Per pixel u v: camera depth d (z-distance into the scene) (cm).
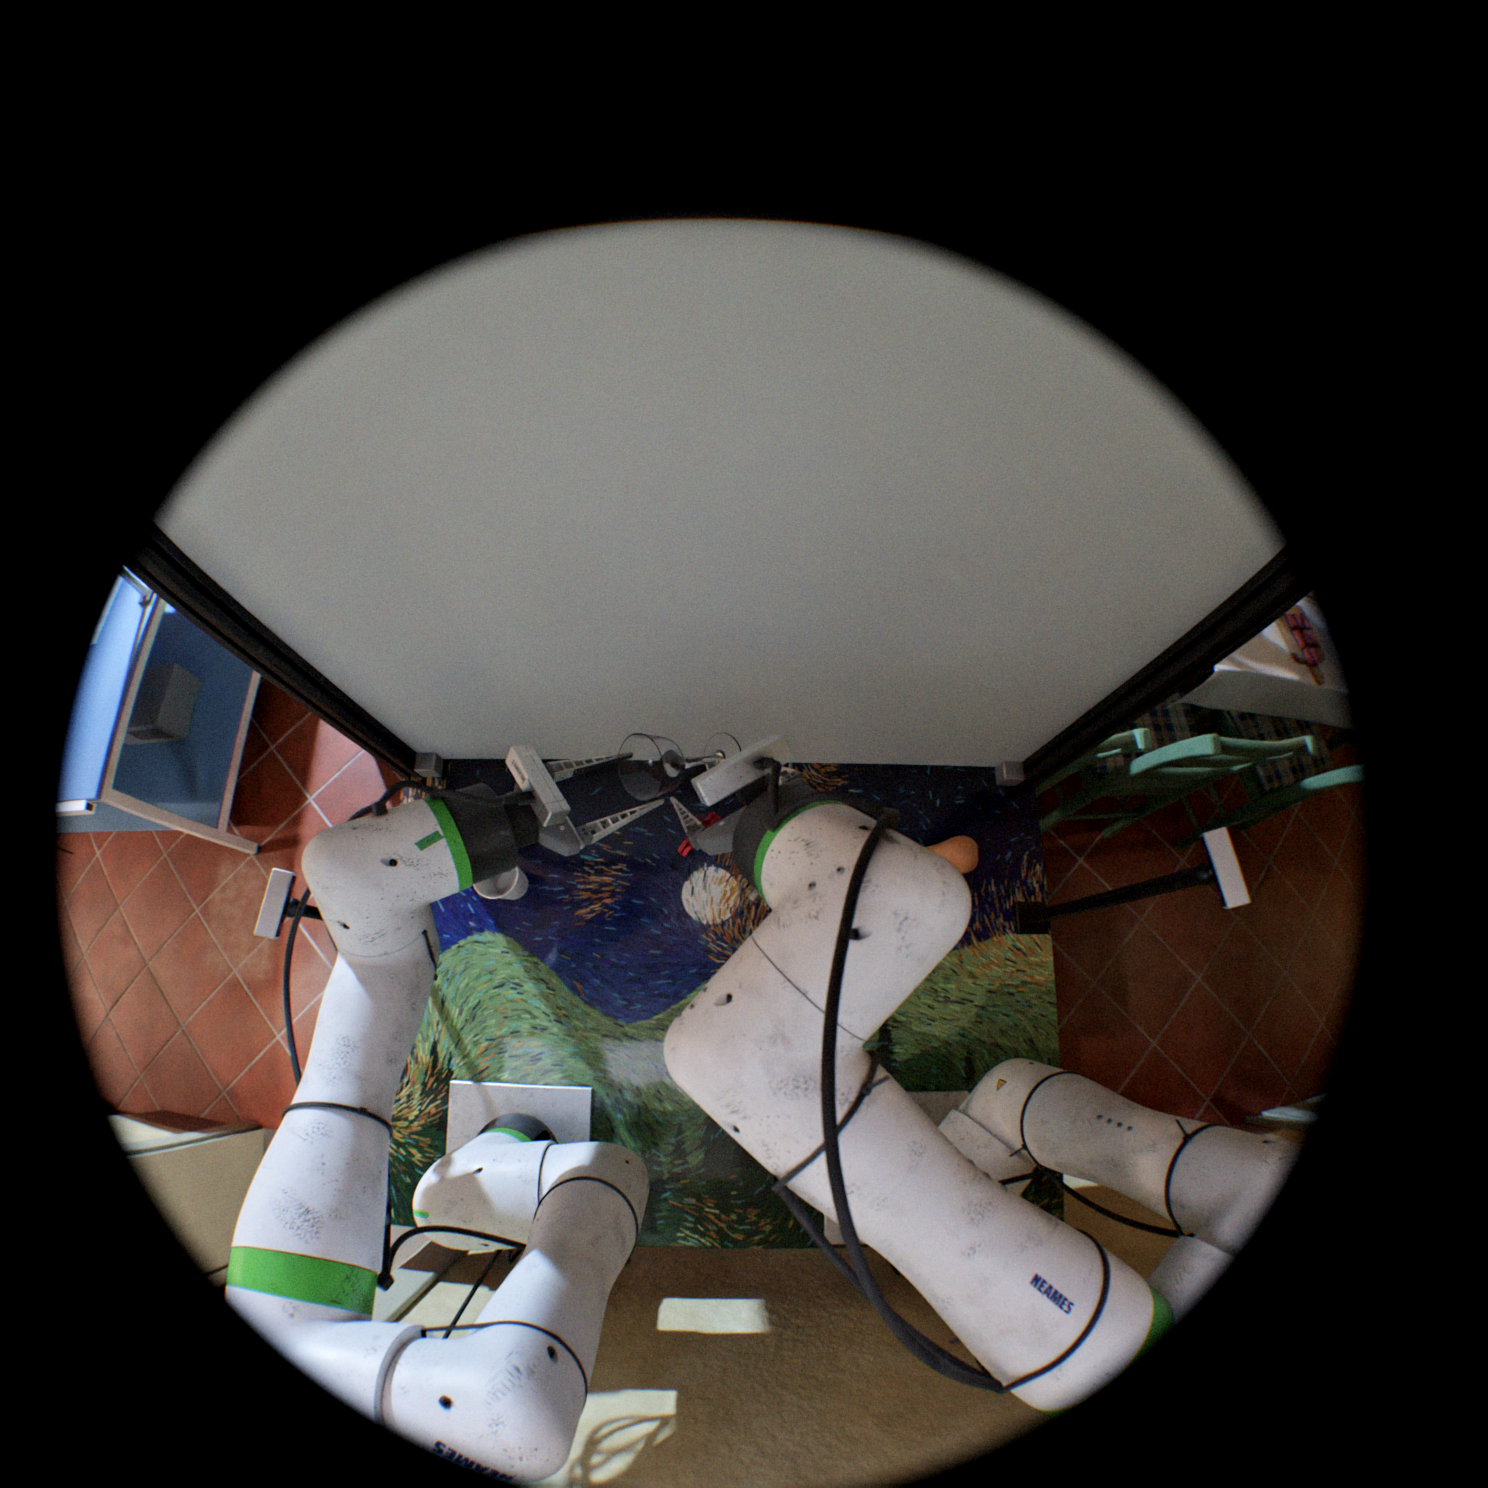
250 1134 168.5
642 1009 98.7
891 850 35.0
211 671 189.0
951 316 31.8
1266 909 191.0
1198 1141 44.1
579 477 46.6
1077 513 47.7
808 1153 33.5
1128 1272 33.2
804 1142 33.5
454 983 99.7
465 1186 68.6
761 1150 35.0
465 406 39.3
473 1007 98.8
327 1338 33.1
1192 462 39.4
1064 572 55.6
